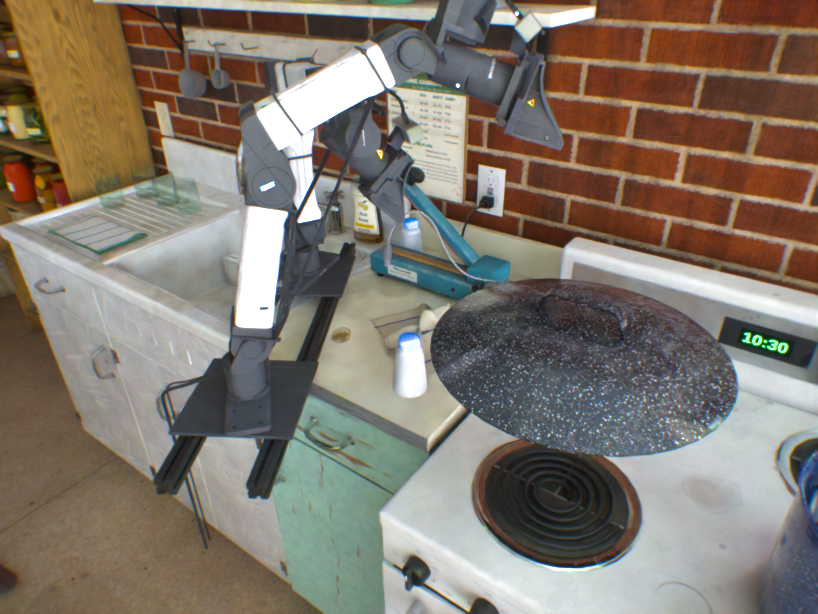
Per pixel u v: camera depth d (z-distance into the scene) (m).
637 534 0.790
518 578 0.739
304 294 1.276
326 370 1.101
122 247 1.617
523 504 0.837
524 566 0.754
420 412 0.997
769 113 1.004
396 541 0.847
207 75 1.817
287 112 0.757
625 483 0.866
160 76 1.961
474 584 0.776
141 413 1.712
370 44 0.763
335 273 1.358
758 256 1.110
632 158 1.169
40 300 1.811
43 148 2.035
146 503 1.977
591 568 0.749
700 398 0.623
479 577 0.751
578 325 0.693
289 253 0.838
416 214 1.530
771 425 0.973
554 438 0.586
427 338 1.169
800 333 0.955
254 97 1.736
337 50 1.461
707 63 1.026
